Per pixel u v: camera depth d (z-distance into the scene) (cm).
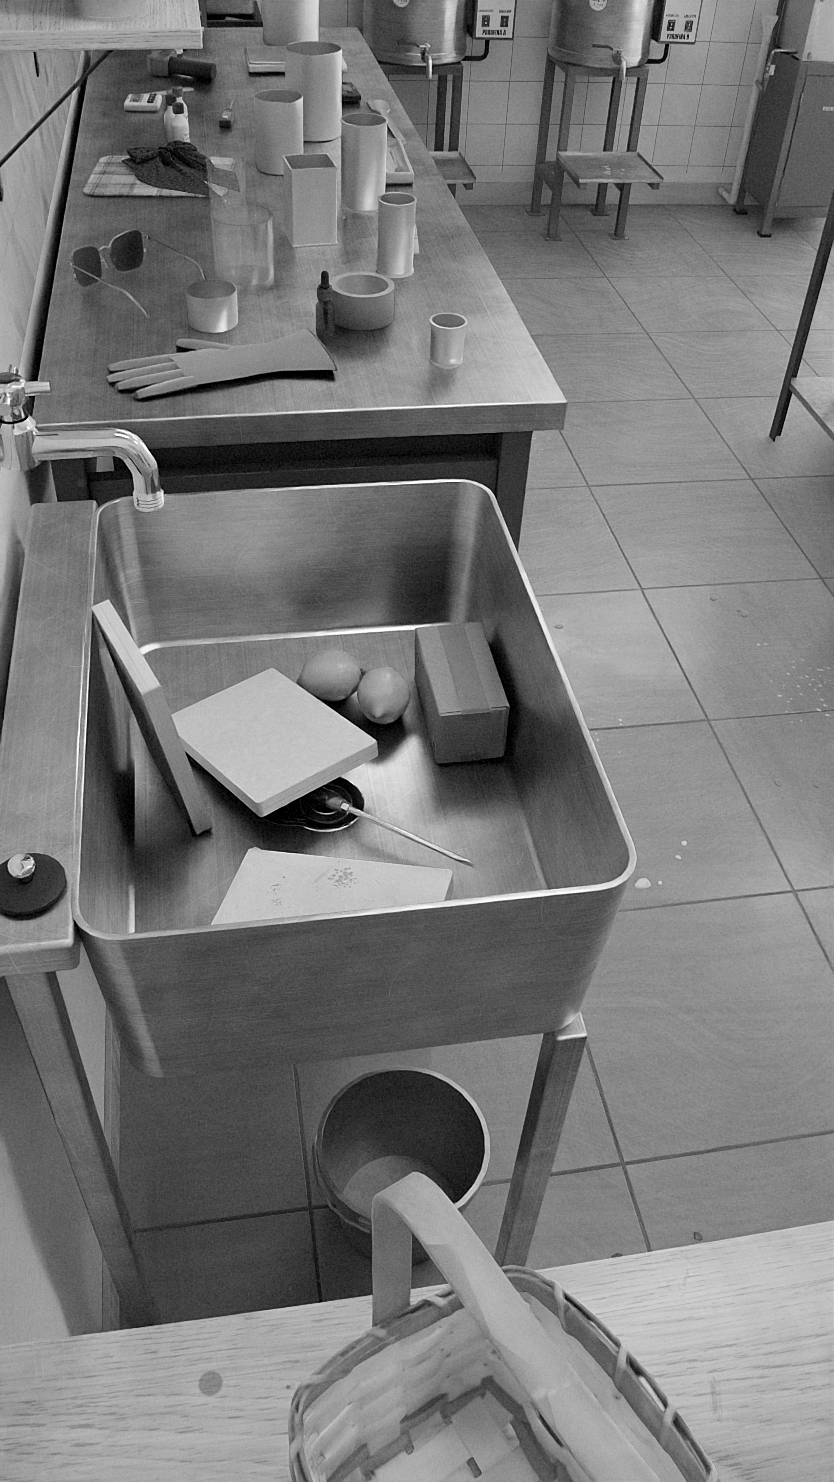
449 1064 178.0
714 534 287.5
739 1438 60.3
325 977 95.3
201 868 118.2
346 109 230.7
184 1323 63.5
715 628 259.9
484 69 416.6
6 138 138.5
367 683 131.8
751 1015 186.5
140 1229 157.4
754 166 440.3
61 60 206.0
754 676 248.3
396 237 164.6
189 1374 61.6
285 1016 98.7
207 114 224.9
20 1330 97.1
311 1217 159.8
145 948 88.3
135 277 165.3
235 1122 169.5
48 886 89.3
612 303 387.0
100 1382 61.0
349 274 157.3
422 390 143.4
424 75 414.9
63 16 114.9
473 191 446.4
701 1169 167.0
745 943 196.9
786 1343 63.9
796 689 245.8
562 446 315.6
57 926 87.6
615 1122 172.0
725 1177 166.2
